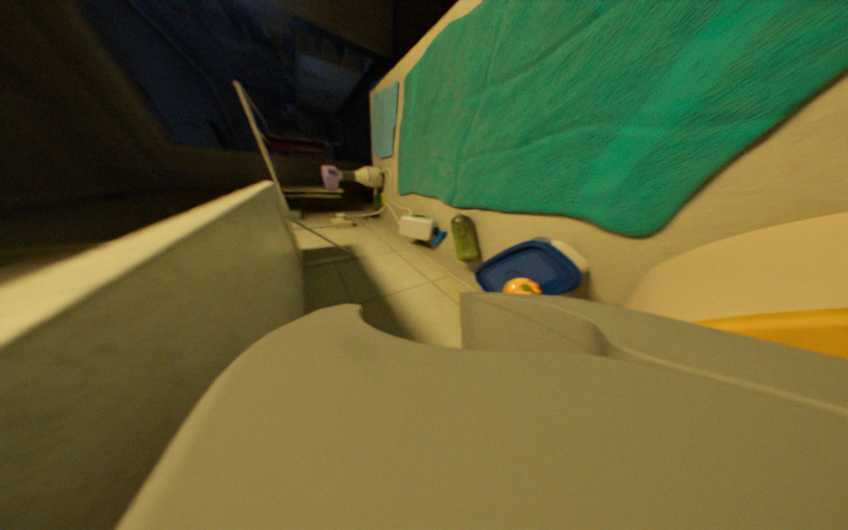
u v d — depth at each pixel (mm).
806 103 114
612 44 168
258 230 176
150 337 51
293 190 794
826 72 105
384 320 281
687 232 163
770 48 117
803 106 115
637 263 194
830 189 115
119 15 1797
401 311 302
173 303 62
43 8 892
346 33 1429
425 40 361
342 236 633
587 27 179
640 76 160
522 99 241
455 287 380
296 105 3155
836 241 78
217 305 84
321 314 57
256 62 2809
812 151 116
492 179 310
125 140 1206
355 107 2807
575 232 234
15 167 832
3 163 802
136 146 1262
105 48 1021
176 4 1887
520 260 238
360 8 1395
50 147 979
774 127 123
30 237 471
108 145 1205
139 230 565
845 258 64
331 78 2185
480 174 329
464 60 296
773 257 84
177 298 64
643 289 140
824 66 105
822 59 106
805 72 110
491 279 289
